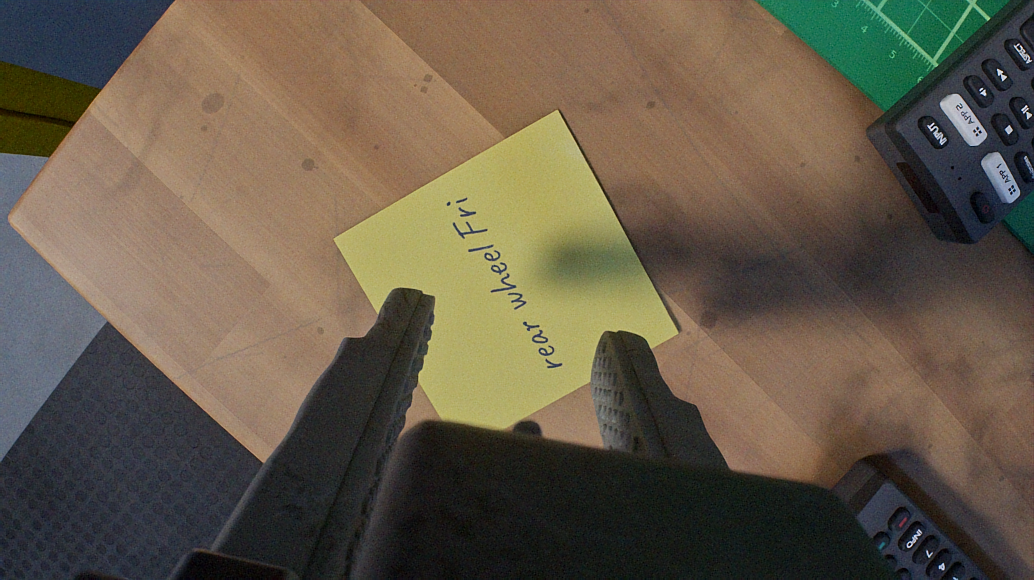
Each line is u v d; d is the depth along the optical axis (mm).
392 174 189
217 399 197
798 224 194
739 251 194
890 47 184
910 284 197
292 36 184
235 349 195
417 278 193
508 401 198
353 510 75
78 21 506
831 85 188
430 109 187
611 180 191
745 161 191
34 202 188
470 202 190
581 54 186
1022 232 192
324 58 185
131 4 548
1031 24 164
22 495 1137
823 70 188
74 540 1150
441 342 195
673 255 194
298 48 184
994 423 204
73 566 1158
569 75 187
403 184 190
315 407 93
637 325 195
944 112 168
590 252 193
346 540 70
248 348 195
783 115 189
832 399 201
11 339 1098
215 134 187
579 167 189
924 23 183
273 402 198
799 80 188
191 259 192
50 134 594
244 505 71
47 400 1114
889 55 184
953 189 170
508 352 197
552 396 198
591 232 192
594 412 200
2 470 1130
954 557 189
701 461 101
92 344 1102
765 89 188
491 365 197
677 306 196
